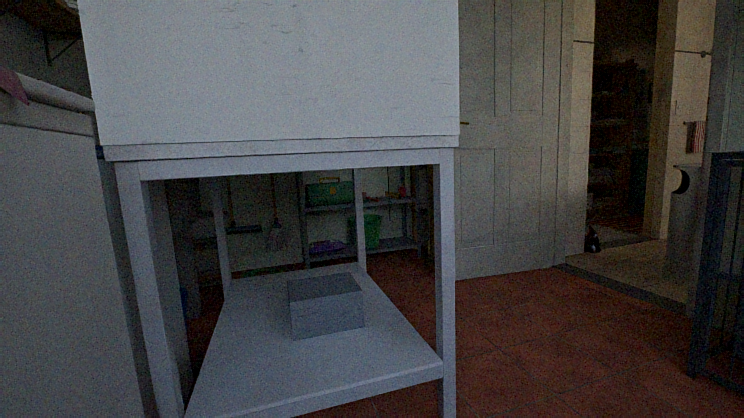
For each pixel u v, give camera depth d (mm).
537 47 2073
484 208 2152
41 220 400
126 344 584
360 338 1108
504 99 2068
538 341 1442
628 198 4142
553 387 1154
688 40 2700
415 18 783
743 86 1304
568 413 1034
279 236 2544
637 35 4142
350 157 798
